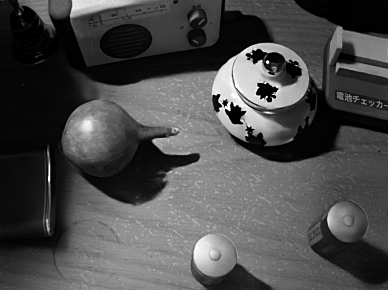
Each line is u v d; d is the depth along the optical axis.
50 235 0.404
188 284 0.368
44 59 0.499
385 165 0.346
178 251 0.381
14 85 0.500
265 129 0.357
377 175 0.346
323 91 0.376
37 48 0.490
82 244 0.409
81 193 0.428
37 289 0.406
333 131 0.373
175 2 0.377
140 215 0.403
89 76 0.475
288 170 0.375
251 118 0.360
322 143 0.373
